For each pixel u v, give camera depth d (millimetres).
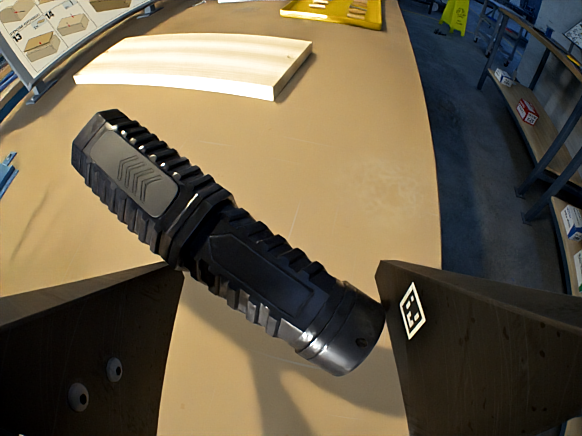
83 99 261
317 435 103
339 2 466
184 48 285
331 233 165
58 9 222
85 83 286
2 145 226
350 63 290
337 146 207
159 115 229
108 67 275
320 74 270
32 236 154
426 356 60
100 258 150
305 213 172
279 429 105
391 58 308
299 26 362
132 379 53
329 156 200
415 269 77
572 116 816
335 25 372
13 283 130
